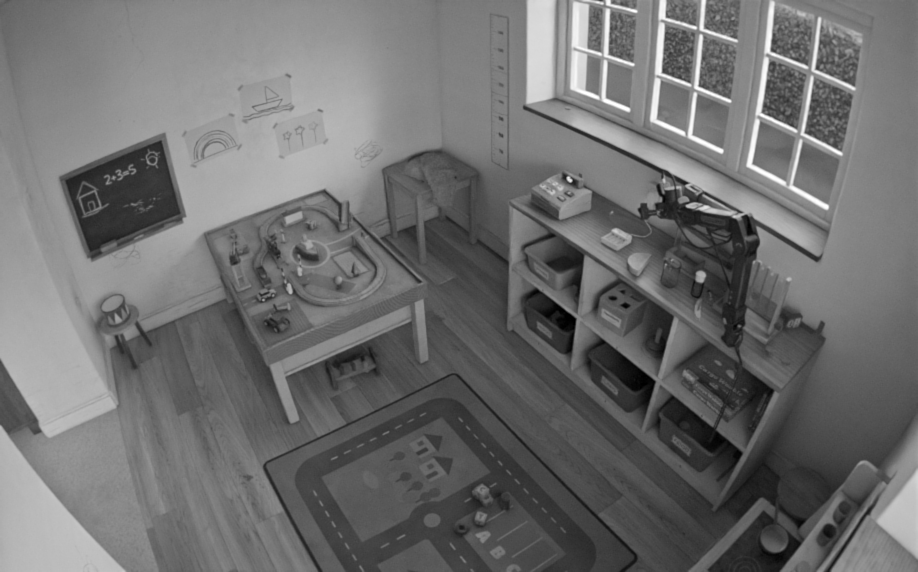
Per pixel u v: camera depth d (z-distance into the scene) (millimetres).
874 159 1367
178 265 3040
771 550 1377
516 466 2337
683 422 2312
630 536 2025
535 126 2838
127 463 2311
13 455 1009
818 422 1900
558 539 2041
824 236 1790
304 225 3050
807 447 1981
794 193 1923
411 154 3618
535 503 2183
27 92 1989
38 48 1914
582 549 1996
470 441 2454
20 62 1881
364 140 3368
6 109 1738
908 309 1406
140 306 3000
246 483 2272
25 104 2013
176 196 2812
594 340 2625
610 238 2263
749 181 2084
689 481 2188
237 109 2796
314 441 2464
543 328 2767
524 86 2780
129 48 2247
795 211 1931
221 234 3027
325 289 2582
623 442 2407
